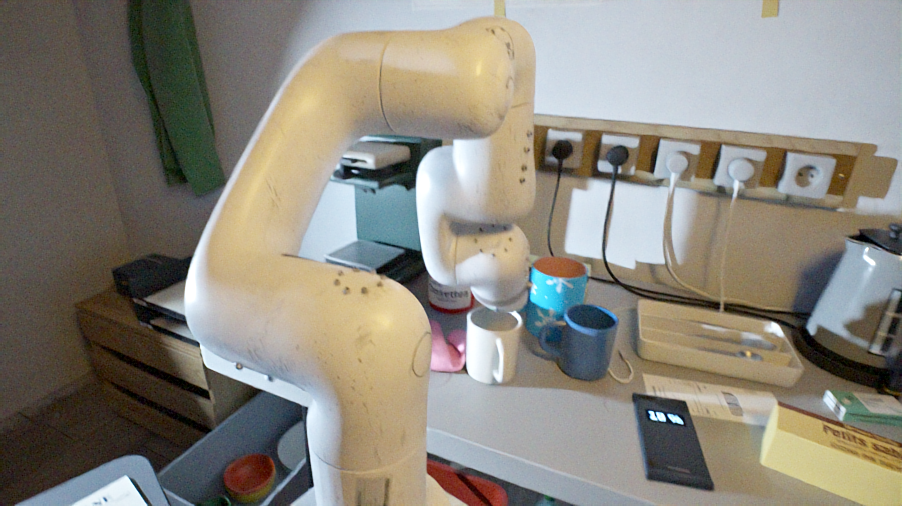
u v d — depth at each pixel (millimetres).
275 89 1263
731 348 732
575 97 961
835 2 736
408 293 271
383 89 330
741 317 803
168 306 1246
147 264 1479
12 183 1426
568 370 696
